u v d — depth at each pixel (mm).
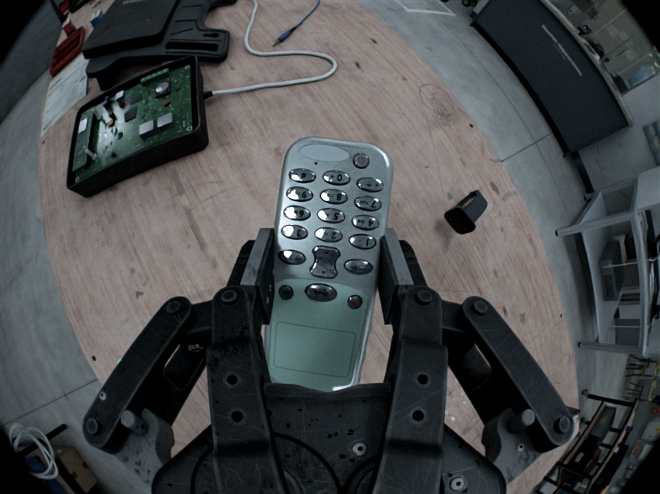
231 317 70
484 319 69
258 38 338
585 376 1456
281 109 326
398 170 344
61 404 697
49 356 741
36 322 745
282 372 111
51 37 586
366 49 372
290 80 335
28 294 749
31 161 825
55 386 712
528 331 358
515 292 360
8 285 681
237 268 94
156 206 278
